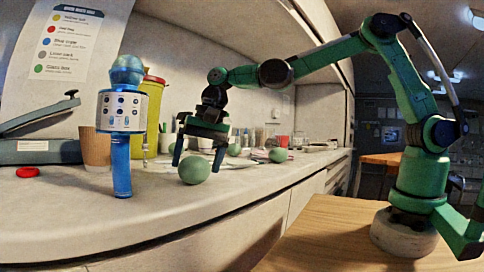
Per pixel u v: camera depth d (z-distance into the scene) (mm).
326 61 268
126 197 227
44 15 242
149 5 594
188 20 764
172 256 244
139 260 199
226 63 1123
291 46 1027
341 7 1314
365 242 230
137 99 209
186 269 264
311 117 1868
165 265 232
